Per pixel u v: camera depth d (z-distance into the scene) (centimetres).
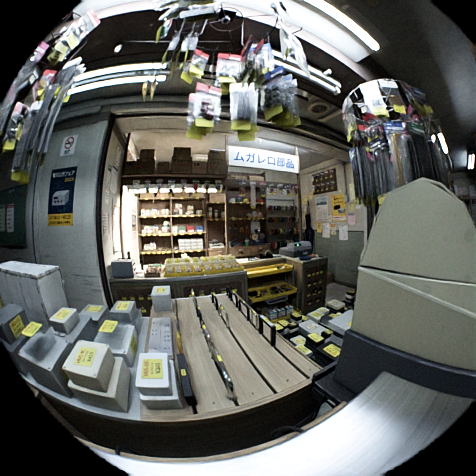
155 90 116.0
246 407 16.7
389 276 16.0
